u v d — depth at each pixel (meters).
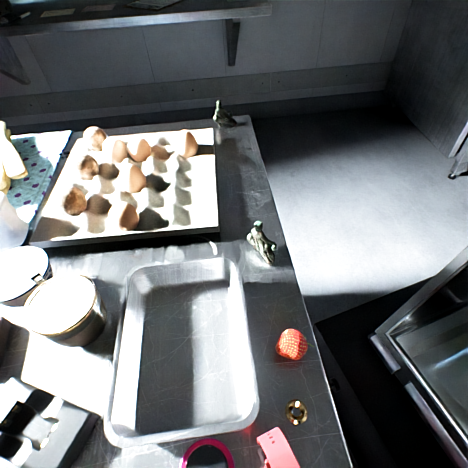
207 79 2.182
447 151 1.755
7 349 0.399
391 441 0.755
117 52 1.996
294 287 0.442
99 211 0.547
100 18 1.411
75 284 0.384
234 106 2.358
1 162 0.599
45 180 0.623
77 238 0.485
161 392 0.356
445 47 1.680
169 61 2.073
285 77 2.237
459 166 1.787
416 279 1.415
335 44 2.118
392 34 2.114
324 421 0.332
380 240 1.574
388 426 0.776
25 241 0.522
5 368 0.383
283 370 0.368
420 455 0.735
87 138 0.630
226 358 0.379
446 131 1.745
